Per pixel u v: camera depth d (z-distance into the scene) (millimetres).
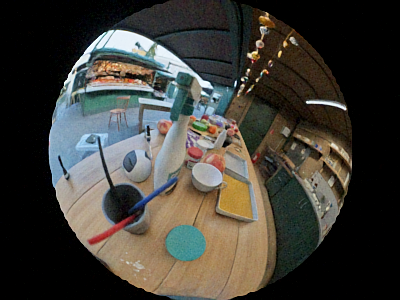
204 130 789
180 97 108
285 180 1373
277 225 912
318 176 799
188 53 957
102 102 1818
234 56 745
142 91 3358
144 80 3699
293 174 1233
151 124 2227
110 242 53
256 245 142
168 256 93
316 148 967
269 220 1089
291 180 1200
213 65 1265
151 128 2043
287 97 1632
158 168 163
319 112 777
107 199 79
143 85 3226
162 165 161
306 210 547
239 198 285
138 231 91
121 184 105
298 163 1579
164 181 178
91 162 160
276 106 2173
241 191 315
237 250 132
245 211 239
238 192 306
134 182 206
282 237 626
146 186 215
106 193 79
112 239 63
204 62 1217
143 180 216
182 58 1126
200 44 673
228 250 132
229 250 132
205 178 314
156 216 162
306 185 929
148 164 221
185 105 137
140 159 206
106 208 69
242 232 182
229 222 206
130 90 2735
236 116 2766
